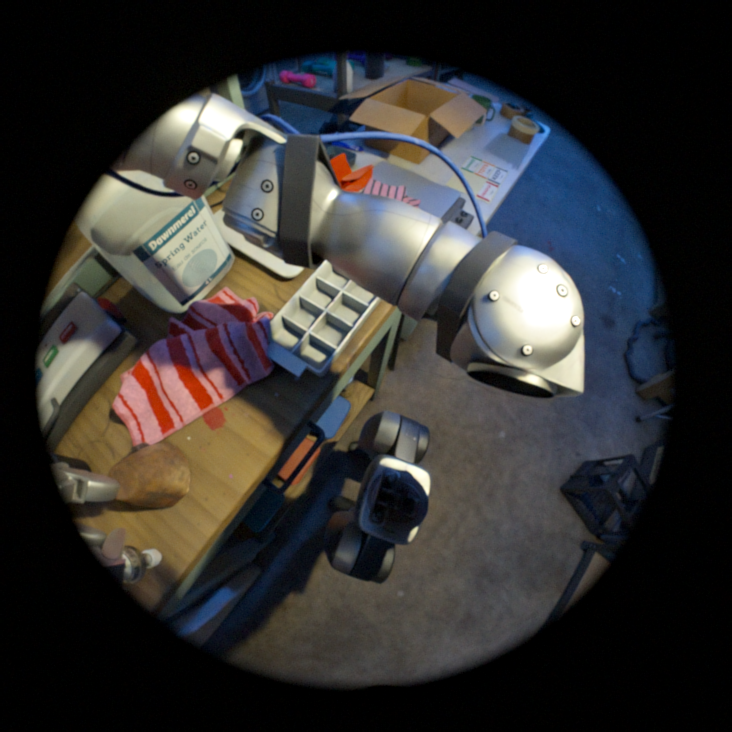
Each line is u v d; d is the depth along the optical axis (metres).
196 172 0.141
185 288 0.376
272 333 0.386
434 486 1.158
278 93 0.885
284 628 0.956
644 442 1.209
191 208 0.317
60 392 0.309
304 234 0.170
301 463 0.418
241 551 0.761
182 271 0.356
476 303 0.152
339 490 1.152
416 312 0.182
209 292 0.427
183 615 0.499
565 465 1.183
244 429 0.351
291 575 1.032
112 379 0.374
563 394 0.171
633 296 1.541
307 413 0.362
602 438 1.224
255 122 0.142
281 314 0.382
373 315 0.413
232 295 0.423
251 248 0.437
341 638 0.947
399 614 0.981
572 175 1.993
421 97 0.819
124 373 0.375
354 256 0.177
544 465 1.185
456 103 0.702
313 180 0.155
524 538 1.076
